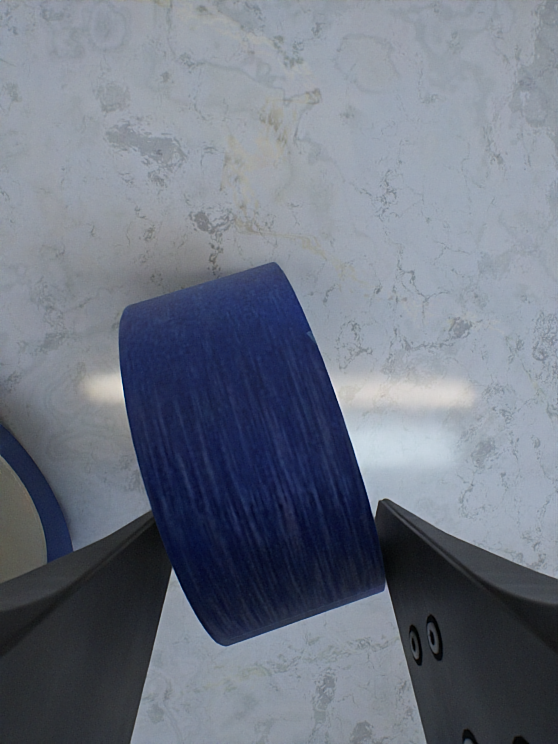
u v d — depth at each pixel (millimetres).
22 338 215
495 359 238
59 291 214
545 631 60
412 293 230
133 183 212
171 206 215
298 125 216
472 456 243
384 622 248
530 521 250
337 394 232
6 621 59
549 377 242
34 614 65
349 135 219
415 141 222
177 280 219
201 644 240
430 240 228
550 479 248
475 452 243
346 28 213
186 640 239
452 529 246
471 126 224
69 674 74
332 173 220
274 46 211
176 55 208
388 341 232
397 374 234
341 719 252
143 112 209
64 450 222
